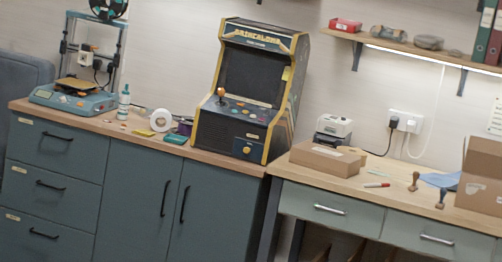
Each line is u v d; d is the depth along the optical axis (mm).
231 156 3790
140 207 3890
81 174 3950
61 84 4087
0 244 4128
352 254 3774
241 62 3886
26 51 4516
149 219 3886
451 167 3985
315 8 4054
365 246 4058
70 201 3987
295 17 4088
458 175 3946
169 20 4268
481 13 3848
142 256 3924
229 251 3799
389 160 3987
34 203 4042
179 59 4283
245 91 3881
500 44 3632
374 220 3491
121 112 4034
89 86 4081
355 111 4073
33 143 3996
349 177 3595
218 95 3807
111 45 4375
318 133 3915
